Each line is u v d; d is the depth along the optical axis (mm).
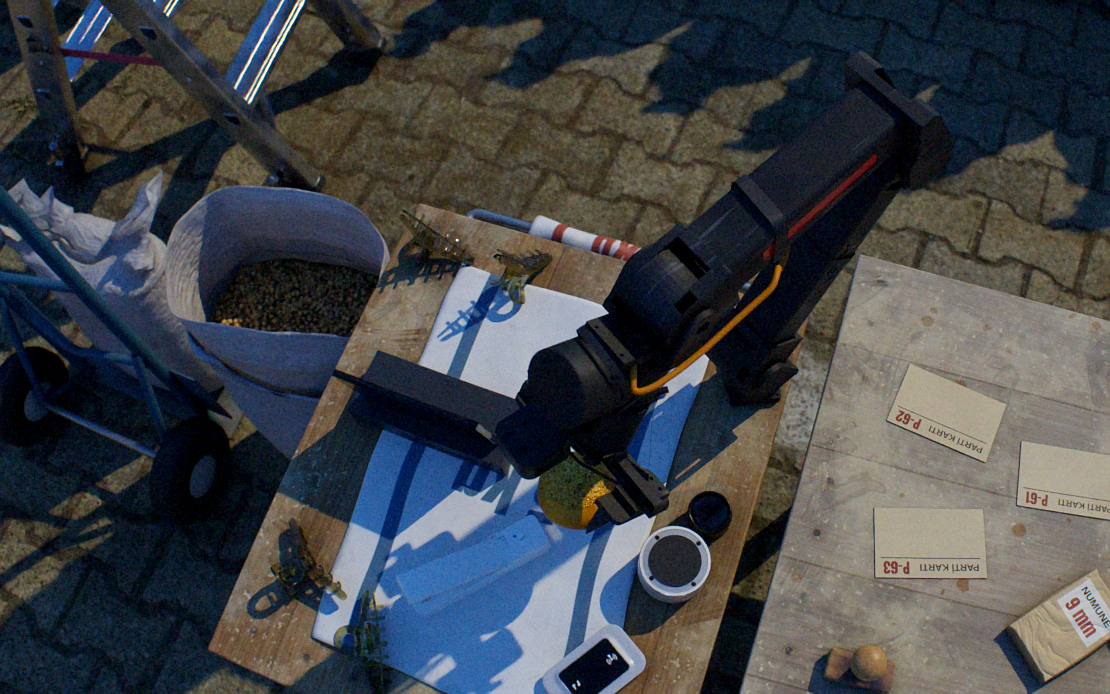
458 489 992
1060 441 1014
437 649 905
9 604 1553
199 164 2094
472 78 2257
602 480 886
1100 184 2195
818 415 1018
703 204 2107
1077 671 887
